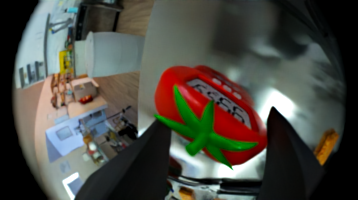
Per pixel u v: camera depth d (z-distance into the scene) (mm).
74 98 1831
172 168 194
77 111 1704
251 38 71
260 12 56
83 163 866
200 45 98
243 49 79
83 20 774
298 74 52
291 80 59
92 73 648
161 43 120
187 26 98
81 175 674
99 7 872
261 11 55
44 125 743
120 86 1764
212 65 99
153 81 143
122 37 789
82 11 663
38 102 911
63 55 846
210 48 94
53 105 1224
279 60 62
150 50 131
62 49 900
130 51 874
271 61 67
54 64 835
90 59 627
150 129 54
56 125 1030
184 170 175
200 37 95
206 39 93
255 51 73
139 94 168
